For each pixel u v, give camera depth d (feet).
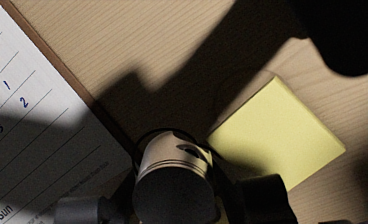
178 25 0.996
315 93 0.956
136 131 1.139
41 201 1.326
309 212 1.070
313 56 0.928
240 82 1.001
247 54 0.971
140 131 1.135
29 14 1.108
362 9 0.268
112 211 0.640
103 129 1.153
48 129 1.211
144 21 1.018
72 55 1.114
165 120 1.100
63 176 1.259
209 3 0.955
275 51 0.949
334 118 0.964
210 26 0.974
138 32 1.033
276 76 0.968
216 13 0.959
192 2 0.966
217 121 1.056
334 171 1.010
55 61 1.125
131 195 0.773
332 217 1.056
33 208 1.349
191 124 1.081
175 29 1.002
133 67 1.072
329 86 0.941
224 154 1.046
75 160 1.223
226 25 0.962
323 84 0.944
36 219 1.363
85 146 1.193
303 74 0.949
